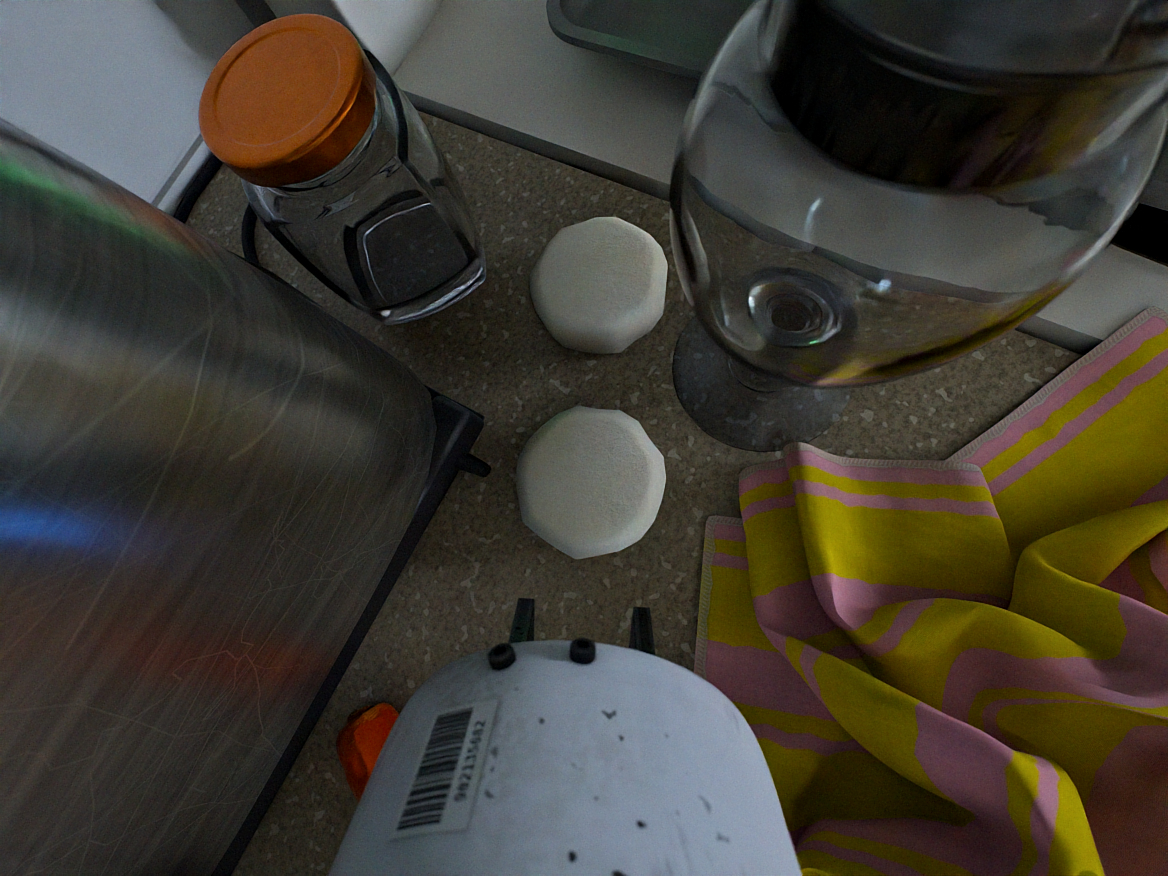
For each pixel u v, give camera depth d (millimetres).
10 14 210
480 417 224
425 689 93
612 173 252
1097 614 148
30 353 76
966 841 139
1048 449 189
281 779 200
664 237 238
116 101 252
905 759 140
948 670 159
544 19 273
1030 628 143
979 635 152
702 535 206
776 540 189
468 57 277
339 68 157
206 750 146
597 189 250
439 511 228
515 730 76
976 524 179
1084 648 144
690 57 216
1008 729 166
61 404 81
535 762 71
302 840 208
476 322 246
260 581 135
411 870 61
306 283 270
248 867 210
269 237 282
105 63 242
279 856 208
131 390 90
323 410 138
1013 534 185
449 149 272
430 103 279
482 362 241
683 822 66
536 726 77
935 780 136
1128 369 187
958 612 150
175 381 97
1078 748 160
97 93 245
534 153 261
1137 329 187
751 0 234
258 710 160
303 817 210
